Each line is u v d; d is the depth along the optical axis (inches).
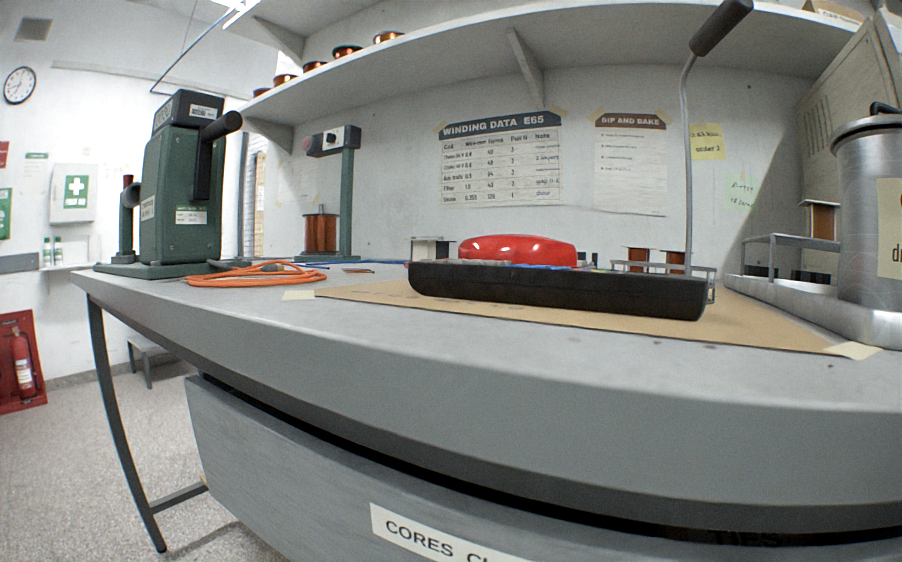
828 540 5.78
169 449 54.52
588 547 4.70
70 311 69.50
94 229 74.49
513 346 4.57
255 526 9.71
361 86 32.21
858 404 2.06
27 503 25.02
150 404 70.75
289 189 44.28
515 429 3.77
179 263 15.58
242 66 109.21
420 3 32.44
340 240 30.96
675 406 2.98
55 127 55.01
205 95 14.70
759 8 12.31
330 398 5.06
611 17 18.42
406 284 11.54
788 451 2.42
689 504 4.49
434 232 35.03
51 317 63.64
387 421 4.60
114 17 58.48
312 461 7.37
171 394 78.57
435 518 5.94
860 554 2.44
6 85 33.79
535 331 5.44
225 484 10.25
